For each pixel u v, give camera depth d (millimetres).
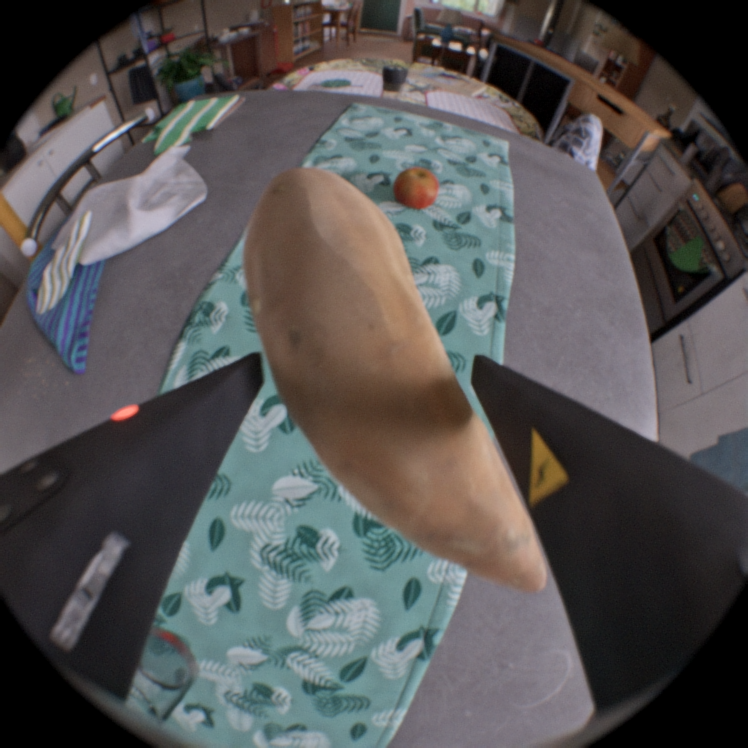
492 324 306
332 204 89
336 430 82
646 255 1413
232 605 199
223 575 208
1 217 463
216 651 179
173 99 1680
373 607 209
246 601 202
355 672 185
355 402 81
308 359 81
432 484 81
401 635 201
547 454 53
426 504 82
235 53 1900
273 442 251
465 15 2977
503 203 381
